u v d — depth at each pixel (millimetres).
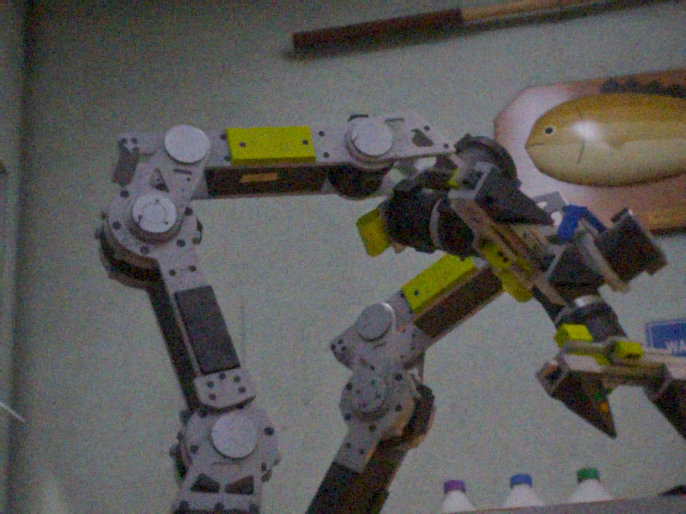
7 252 4010
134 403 3885
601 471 3661
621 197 3906
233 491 1716
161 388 3891
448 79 4128
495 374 3789
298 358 3874
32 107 4267
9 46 4203
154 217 1803
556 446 3699
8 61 4182
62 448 3864
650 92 4005
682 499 1346
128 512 3776
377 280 3928
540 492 3661
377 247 1928
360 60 4187
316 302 3926
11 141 4134
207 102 4199
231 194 1914
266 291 3957
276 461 1735
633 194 3905
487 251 1826
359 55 4193
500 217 1775
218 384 1739
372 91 4144
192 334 1759
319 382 3841
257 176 1892
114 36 4322
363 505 2093
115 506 3786
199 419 1726
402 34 4201
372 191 1946
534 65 4109
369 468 2082
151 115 4207
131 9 4350
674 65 4054
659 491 3625
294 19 4266
